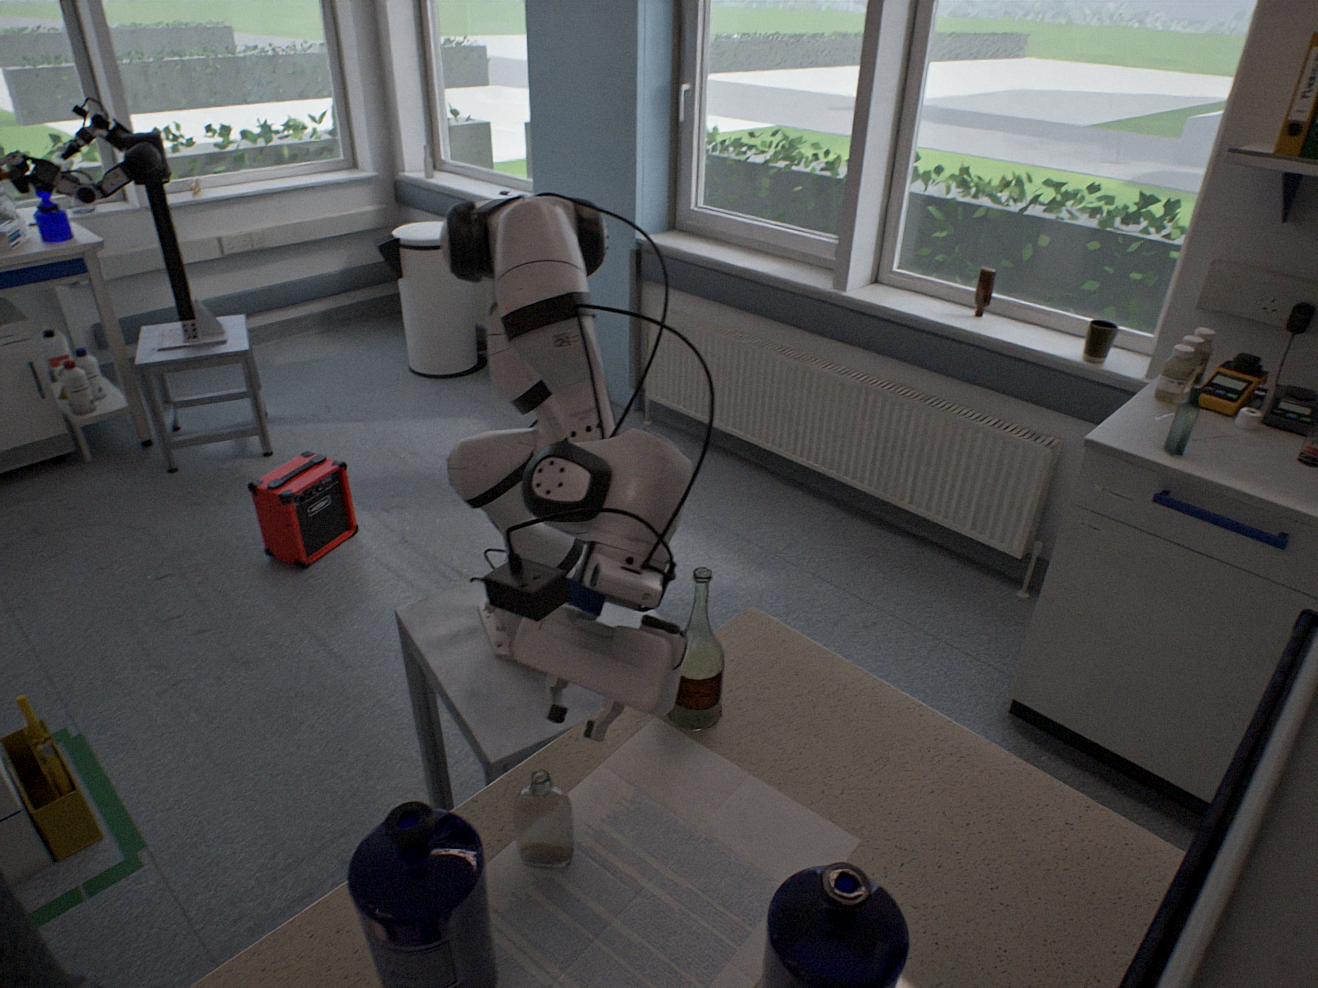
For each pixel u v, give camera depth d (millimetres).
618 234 3641
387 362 4428
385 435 3722
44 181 2785
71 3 3586
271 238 4368
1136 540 1876
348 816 2025
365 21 4339
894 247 3034
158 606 2676
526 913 865
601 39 3312
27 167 2781
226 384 4148
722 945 841
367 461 3519
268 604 2702
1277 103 1972
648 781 1016
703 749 1061
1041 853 940
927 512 2957
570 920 860
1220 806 524
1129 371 2447
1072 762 2225
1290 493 1656
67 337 3906
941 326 2768
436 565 2909
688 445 3713
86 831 1907
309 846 1949
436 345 4178
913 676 2497
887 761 1051
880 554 3035
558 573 786
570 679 891
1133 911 879
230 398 3742
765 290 3225
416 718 1634
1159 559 1855
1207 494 1736
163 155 3002
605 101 3416
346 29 4359
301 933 837
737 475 3497
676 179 3614
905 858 932
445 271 4014
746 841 947
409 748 2213
